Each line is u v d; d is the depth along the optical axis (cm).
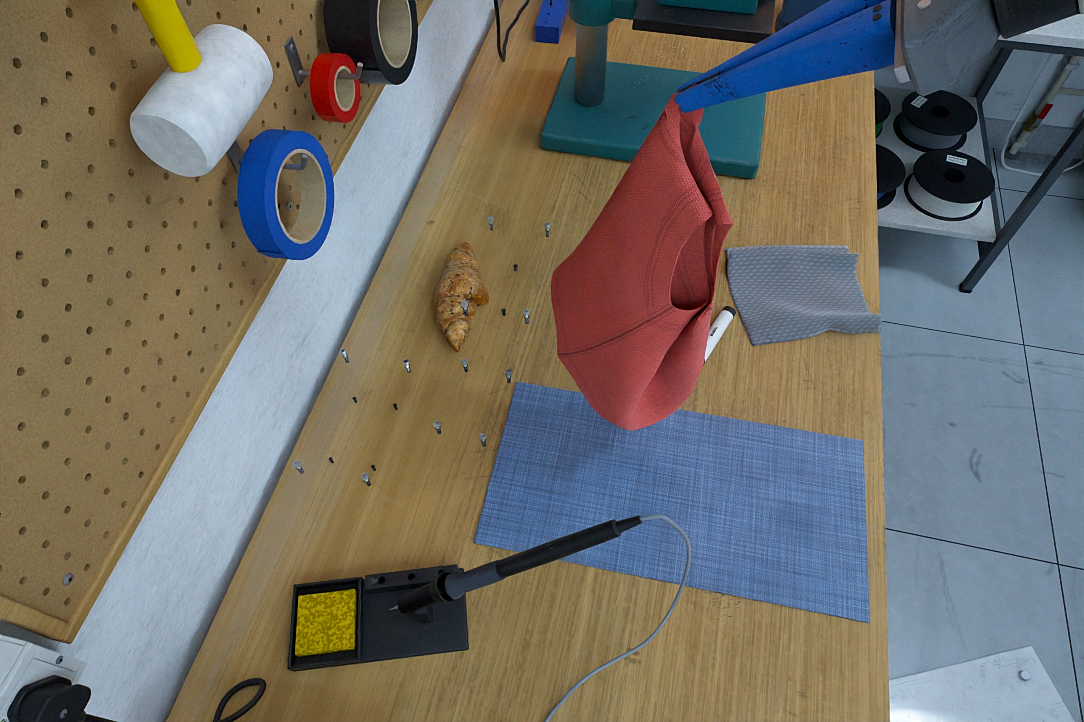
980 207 187.8
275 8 62.9
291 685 67.9
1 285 41.7
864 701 66.0
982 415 177.3
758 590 71.5
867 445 80.1
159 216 53.5
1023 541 159.8
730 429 81.4
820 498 76.6
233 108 48.1
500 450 80.6
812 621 69.9
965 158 189.1
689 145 47.8
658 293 55.8
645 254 54.2
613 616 70.7
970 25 33.1
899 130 205.0
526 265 95.8
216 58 47.8
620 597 71.6
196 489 67.2
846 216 99.2
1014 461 170.4
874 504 76.3
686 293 58.7
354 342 89.6
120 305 51.3
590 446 80.6
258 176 58.3
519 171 105.8
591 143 104.9
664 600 71.4
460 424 82.8
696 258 55.2
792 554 73.4
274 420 79.4
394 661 68.9
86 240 47.2
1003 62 202.8
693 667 67.9
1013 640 148.5
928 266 203.7
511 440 81.3
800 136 108.5
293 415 83.6
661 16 89.2
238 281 65.1
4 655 45.7
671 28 89.1
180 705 67.2
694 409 83.2
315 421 83.5
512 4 129.8
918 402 179.7
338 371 87.3
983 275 201.4
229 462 72.0
